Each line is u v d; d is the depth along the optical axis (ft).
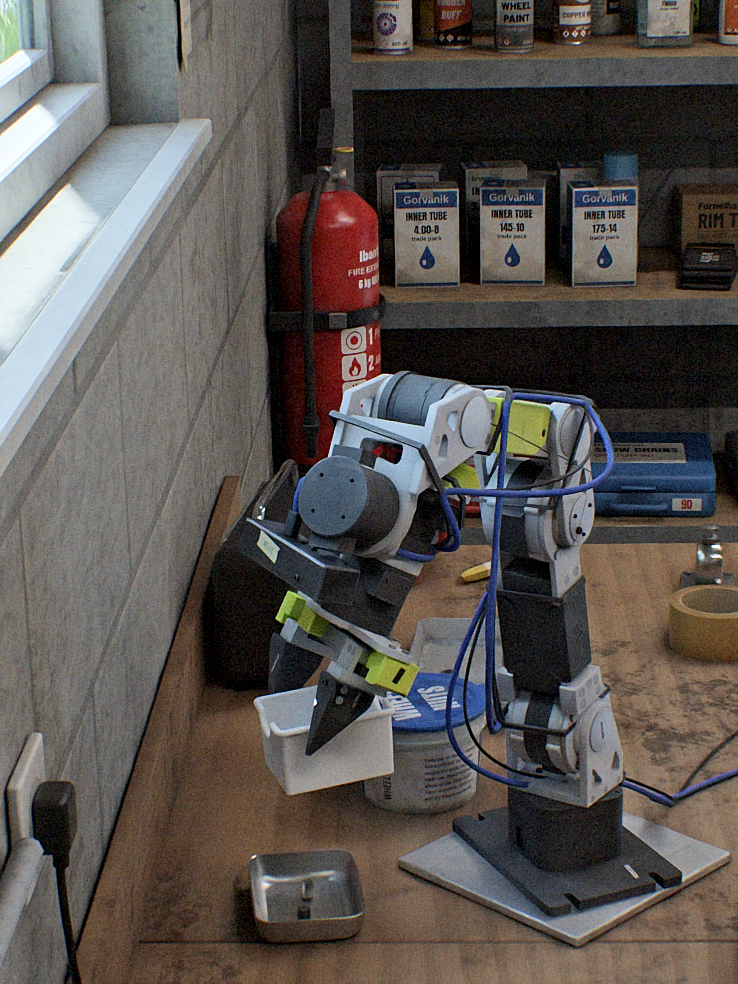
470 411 5.229
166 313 7.247
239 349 9.641
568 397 5.615
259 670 7.452
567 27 12.411
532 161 13.496
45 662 5.051
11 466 4.693
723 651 7.679
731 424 13.958
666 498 12.810
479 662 7.702
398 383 5.301
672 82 11.944
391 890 6.195
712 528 8.267
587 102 13.378
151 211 6.156
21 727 4.794
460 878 6.188
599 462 13.038
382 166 13.234
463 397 5.202
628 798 6.703
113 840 5.872
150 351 6.862
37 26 7.217
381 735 5.287
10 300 5.142
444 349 13.880
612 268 12.575
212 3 8.705
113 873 5.698
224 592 7.389
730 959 5.801
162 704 6.708
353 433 5.239
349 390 5.263
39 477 5.033
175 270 7.489
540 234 12.582
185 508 7.698
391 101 13.416
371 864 6.342
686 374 13.872
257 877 6.228
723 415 13.942
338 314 10.828
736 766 6.895
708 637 7.671
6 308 5.068
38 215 6.092
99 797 5.832
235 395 9.444
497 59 11.946
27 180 6.092
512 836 6.289
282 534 5.238
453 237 12.591
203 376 8.282
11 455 4.189
